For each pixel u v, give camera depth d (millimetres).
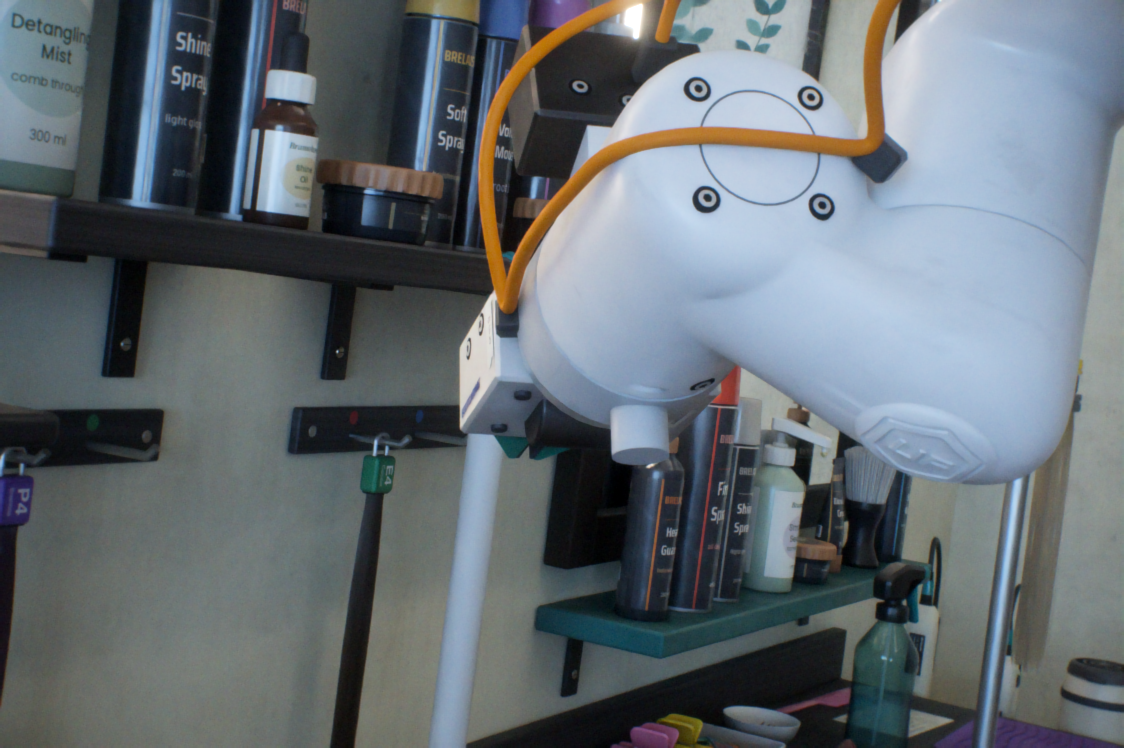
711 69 530
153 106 1005
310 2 1253
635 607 1634
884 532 2217
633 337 565
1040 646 1691
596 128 653
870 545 2153
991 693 1586
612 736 1781
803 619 2244
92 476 1129
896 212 539
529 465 1606
